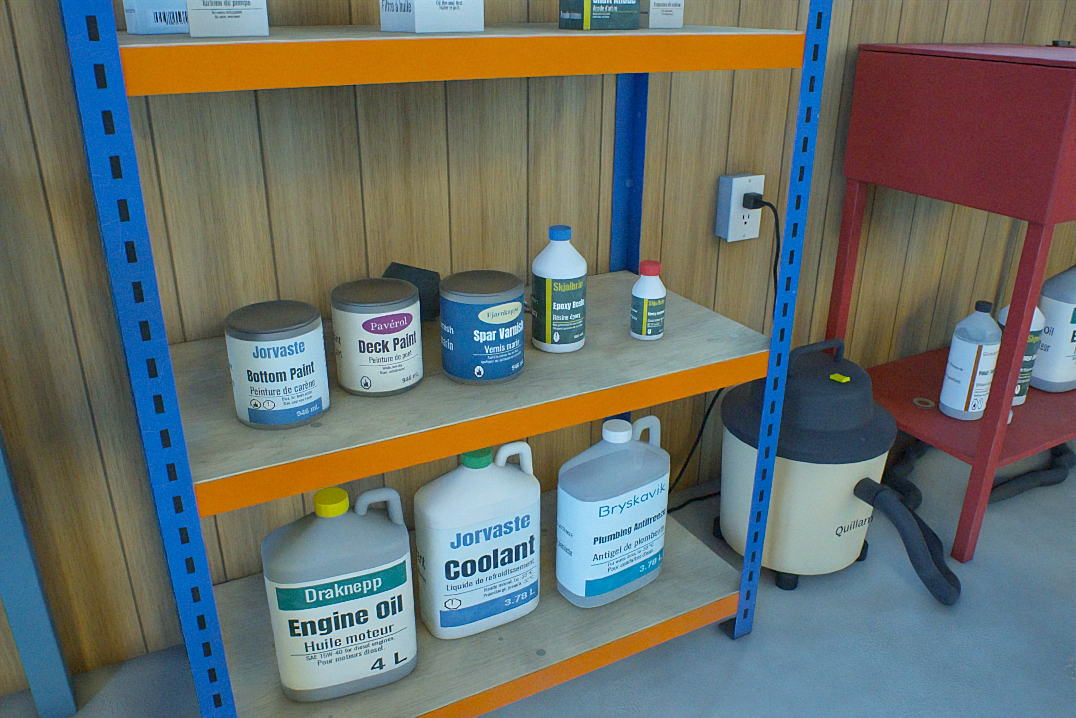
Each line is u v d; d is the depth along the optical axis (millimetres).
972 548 1593
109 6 681
